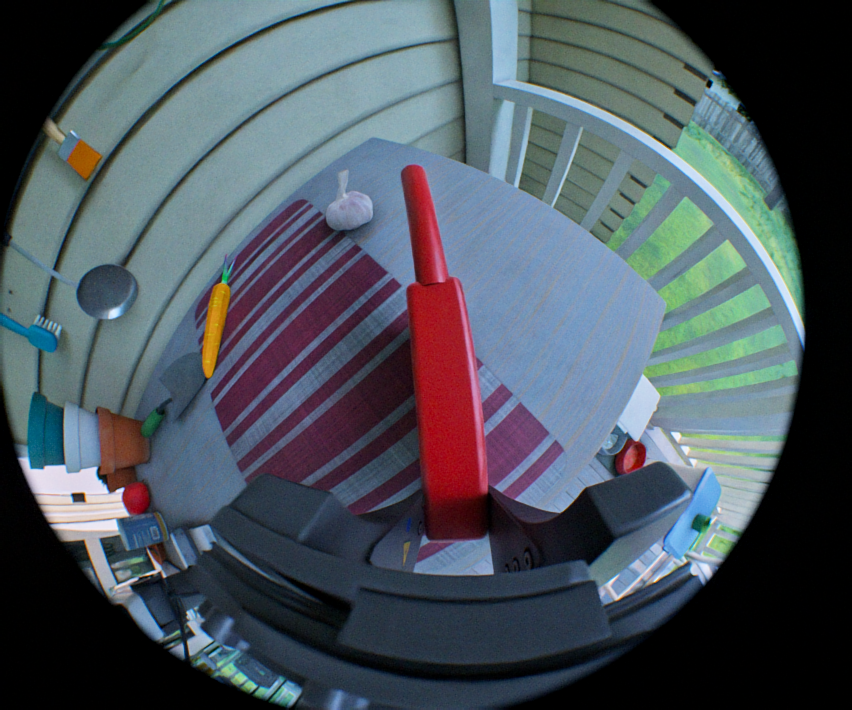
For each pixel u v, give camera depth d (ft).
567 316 0.539
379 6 0.441
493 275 0.635
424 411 0.348
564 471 0.401
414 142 1.457
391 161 0.959
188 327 0.940
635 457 1.921
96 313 0.461
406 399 0.570
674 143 0.804
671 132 0.746
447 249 0.702
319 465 0.551
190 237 0.832
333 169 1.059
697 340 0.893
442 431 0.329
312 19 0.391
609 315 0.501
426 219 0.449
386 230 0.789
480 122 1.406
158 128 0.371
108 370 0.670
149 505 0.603
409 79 0.957
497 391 0.522
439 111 1.308
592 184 2.398
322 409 0.610
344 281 0.745
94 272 0.391
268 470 0.572
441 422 0.335
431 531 0.269
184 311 1.048
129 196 0.441
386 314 0.667
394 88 0.967
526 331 0.558
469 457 0.304
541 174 3.106
